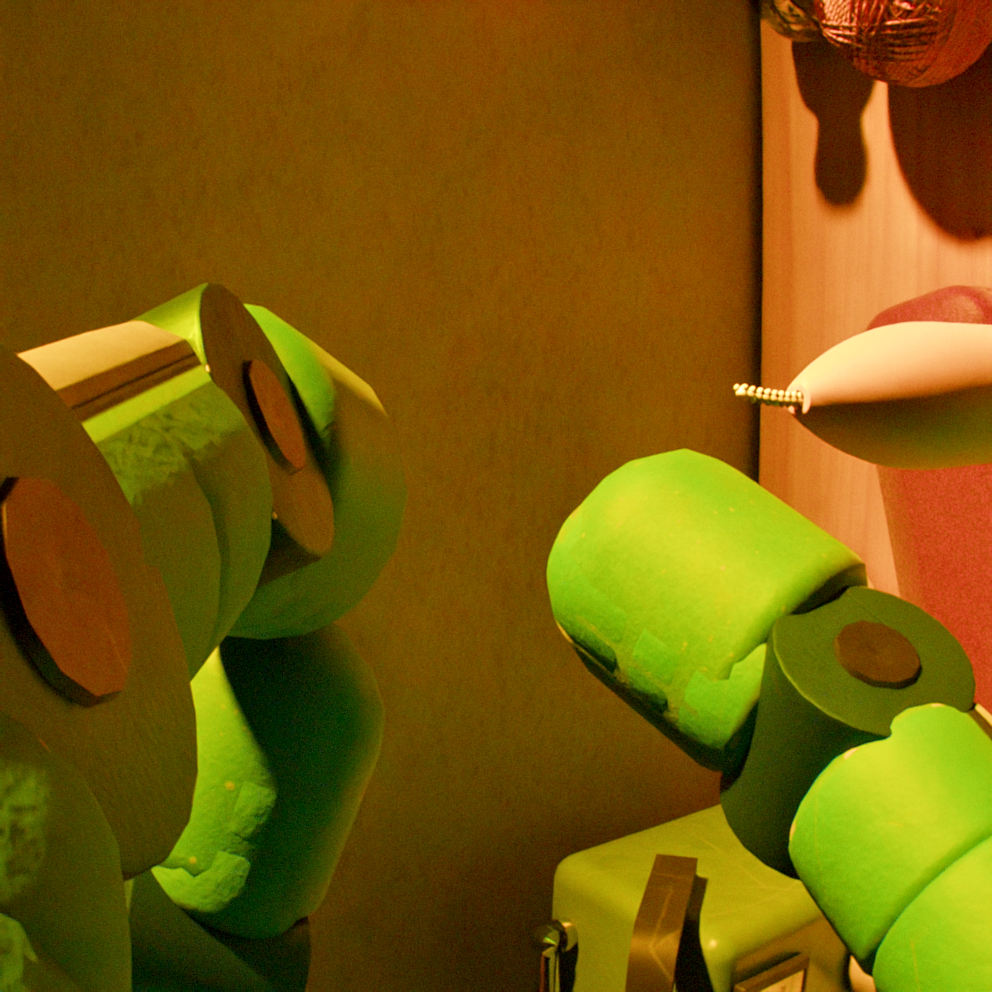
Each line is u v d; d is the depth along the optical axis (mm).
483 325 456
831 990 421
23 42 346
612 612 106
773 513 105
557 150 468
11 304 354
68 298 365
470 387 455
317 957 440
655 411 511
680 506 105
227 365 70
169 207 381
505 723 481
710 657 99
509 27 449
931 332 166
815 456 519
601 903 423
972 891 79
